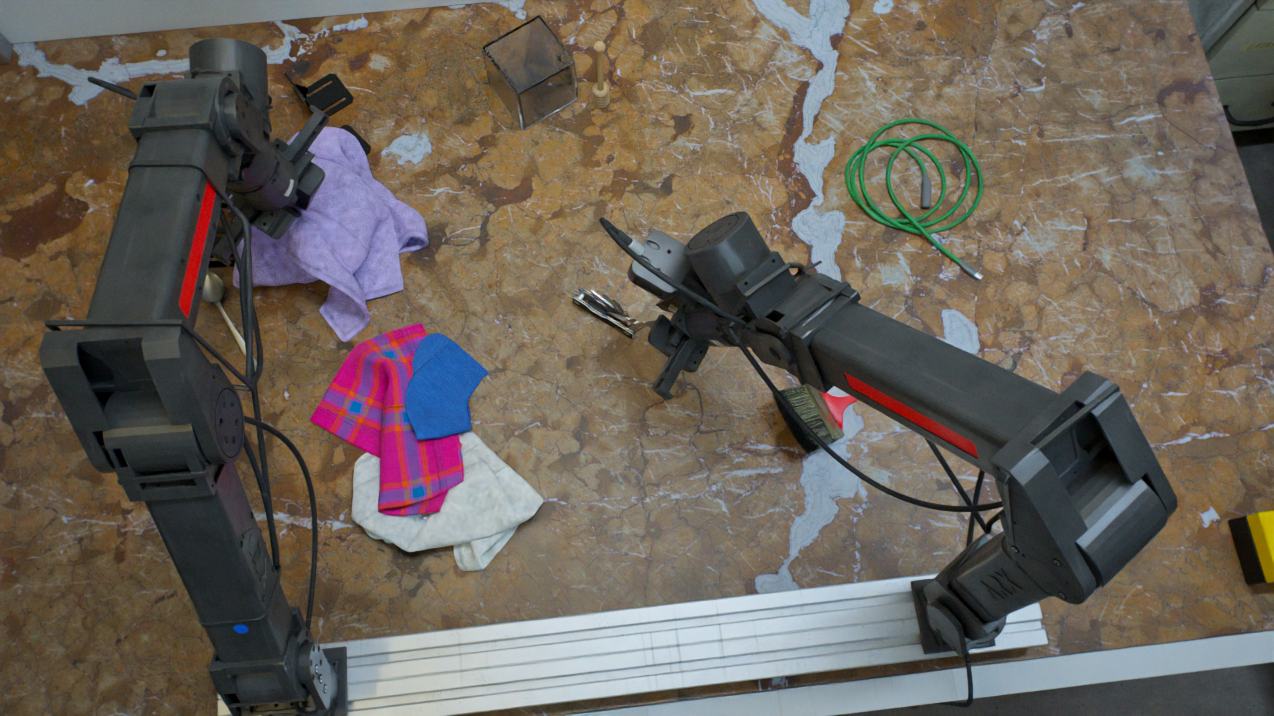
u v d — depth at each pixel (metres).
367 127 1.141
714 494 1.012
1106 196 1.123
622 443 1.028
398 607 0.974
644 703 0.949
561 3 1.196
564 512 1.005
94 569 0.983
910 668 0.961
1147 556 0.997
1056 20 1.196
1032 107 1.158
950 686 0.959
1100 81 1.170
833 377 0.708
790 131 1.145
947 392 0.607
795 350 0.724
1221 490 1.019
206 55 0.794
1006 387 0.590
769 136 1.142
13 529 0.994
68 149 1.128
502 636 0.928
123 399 0.637
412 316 1.069
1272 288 1.090
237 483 0.708
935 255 1.098
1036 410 0.567
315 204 1.009
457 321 1.068
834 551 0.996
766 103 1.156
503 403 1.040
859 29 1.189
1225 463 1.028
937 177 1.128
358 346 1.050
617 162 1.130
